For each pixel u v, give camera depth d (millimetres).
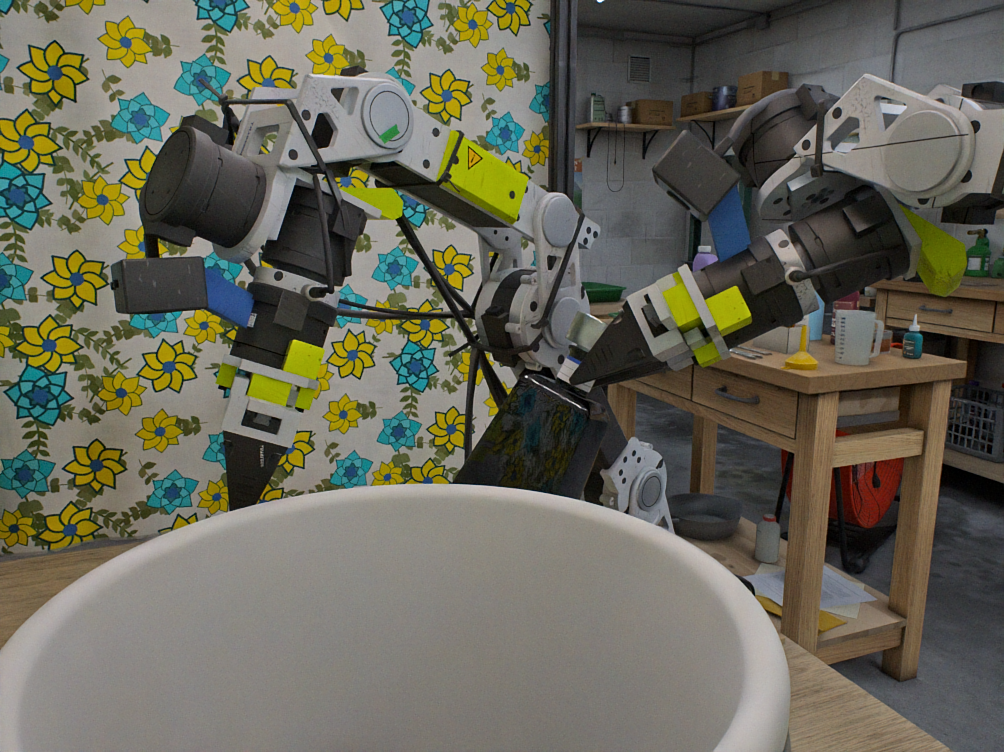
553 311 660
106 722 336
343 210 511
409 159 549
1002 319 3004
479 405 1216
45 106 942
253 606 420
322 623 445
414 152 551
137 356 1022
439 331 1179
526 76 1163
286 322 501
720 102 5157
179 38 988
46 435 998
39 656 292
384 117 519
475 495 453
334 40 1051
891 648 2046
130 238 994
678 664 368
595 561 420
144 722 363
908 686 2014
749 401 1930
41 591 917
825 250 480
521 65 1155
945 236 465
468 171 581
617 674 411
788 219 550
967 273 3627
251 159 511
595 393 722
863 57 4295
